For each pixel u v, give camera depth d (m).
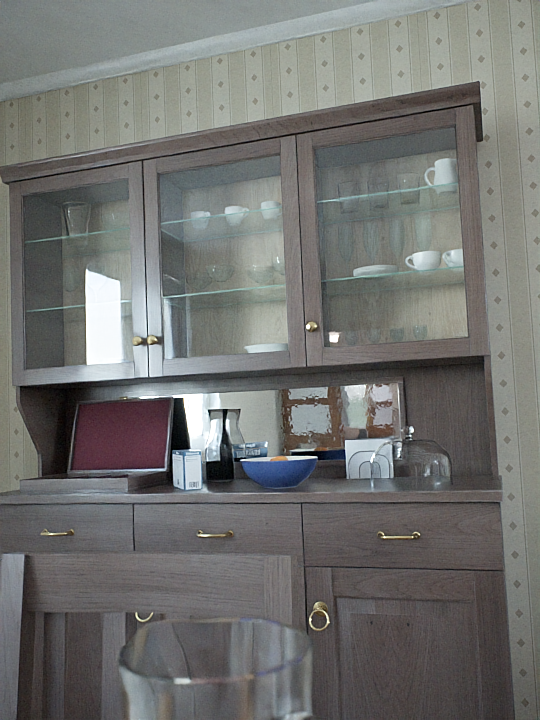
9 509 2.293
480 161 2.330
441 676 1.854
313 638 1.962
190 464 2.179
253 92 2.595
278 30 2.534
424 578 1.881
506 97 2.317
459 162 2.044
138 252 2.349
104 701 0.916
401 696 1.882
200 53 2.643
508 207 2.294
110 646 0.928
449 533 1.868
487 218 2.312
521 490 2.229
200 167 2.302
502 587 1.820
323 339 2.140
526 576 2.210
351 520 1.950
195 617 2.074
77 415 2.653
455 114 2.057
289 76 2.555
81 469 2.582
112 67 2.740
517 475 2.236
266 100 2.577
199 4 2.400
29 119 2.893
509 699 1.799
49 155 2.852
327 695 1.941
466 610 1.849
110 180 2.401
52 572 0.951
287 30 2.527
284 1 2.404
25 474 2.795
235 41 2.587
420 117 2.087
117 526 2.169
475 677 1.834
